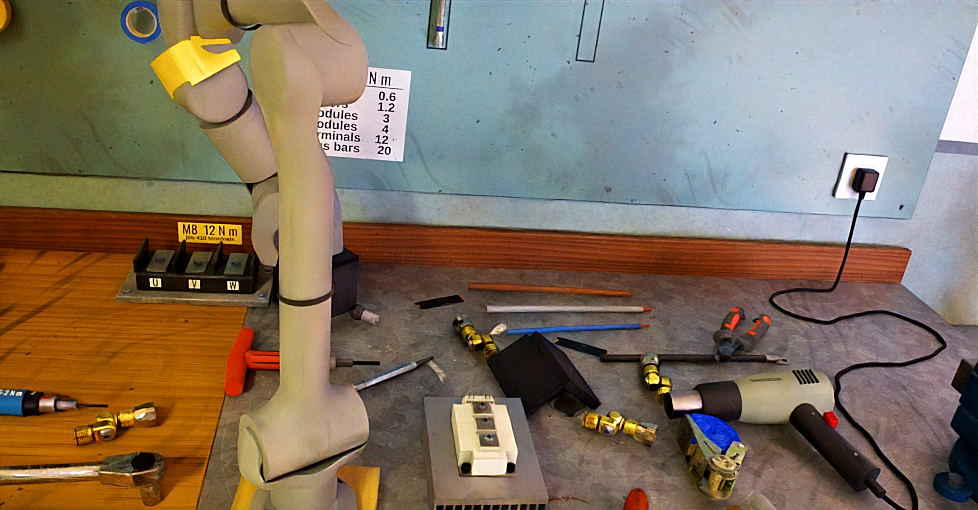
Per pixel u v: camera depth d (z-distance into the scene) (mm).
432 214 1339
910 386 1163
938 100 1351
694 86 1281
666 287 1375
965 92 1374
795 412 1003
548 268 1379
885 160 1378
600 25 1218
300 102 582
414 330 1158
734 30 1250
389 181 1283
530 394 1003
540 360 1040
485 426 854
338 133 1236
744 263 1429
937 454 1016
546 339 1102
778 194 1389
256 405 961
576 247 1369
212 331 1095
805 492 924
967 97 1379
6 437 855
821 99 1321
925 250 1510
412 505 839
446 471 827
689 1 1220
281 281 668
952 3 1277
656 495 894
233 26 697
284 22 626
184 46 735
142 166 1217
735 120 1317
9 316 1067
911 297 1448
